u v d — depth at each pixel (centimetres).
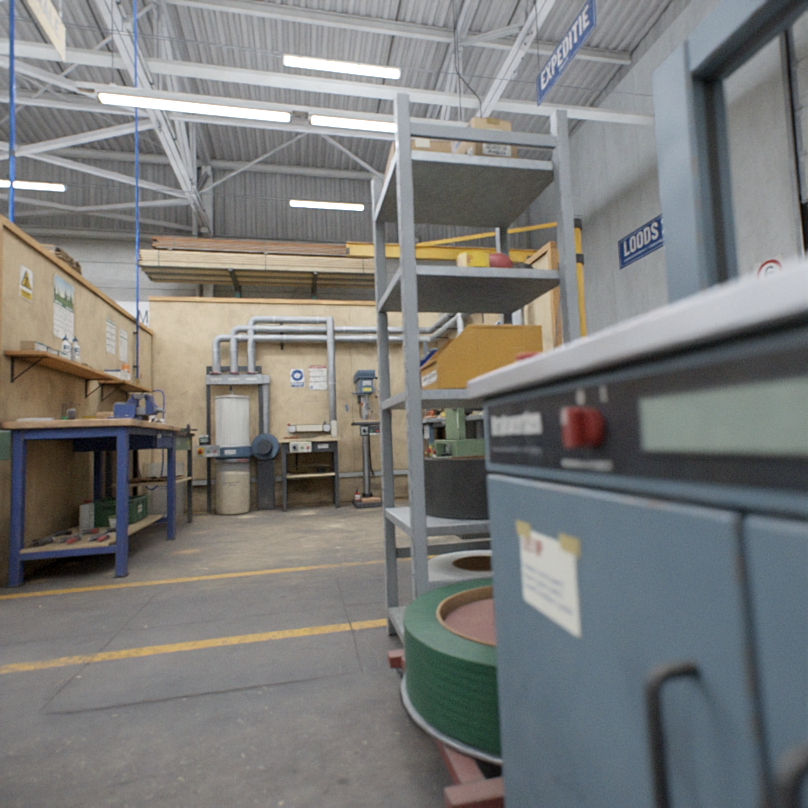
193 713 137.8
